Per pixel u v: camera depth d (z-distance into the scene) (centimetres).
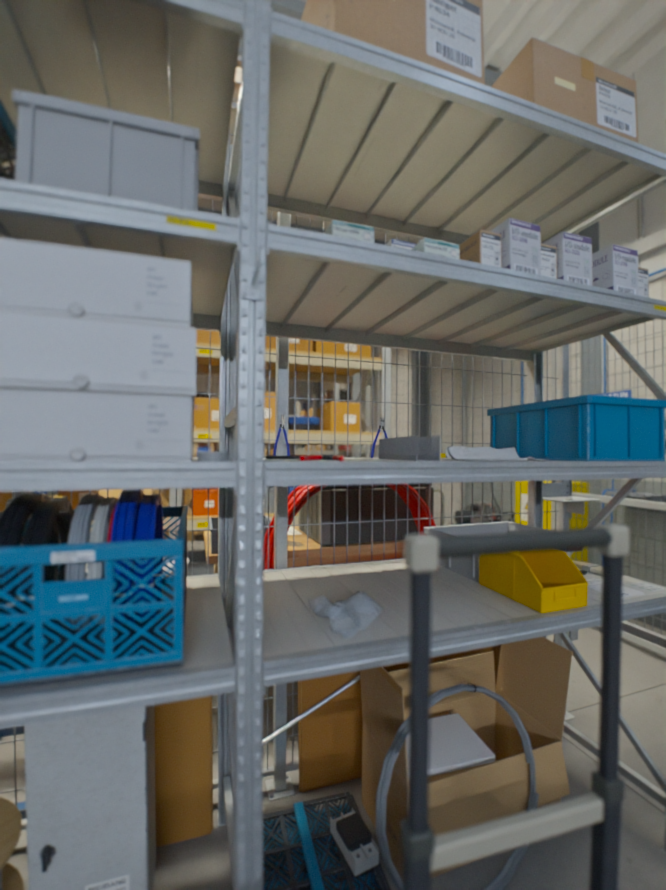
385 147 113.2
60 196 65.7
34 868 83.5
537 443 119.6
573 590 102.1
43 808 84.3
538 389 171.4
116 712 89.3
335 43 81.5
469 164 119.5
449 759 119.6
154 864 110.3
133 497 85.9
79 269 67.3
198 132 74.4
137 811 90.4
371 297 112.6
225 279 101.2
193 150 74.8
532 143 110.6
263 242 76.1
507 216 146.0
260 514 75.5
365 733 133.7
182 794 122.2
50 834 84.6
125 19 78.1
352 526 180.3
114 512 81.5
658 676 212.7
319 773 141.8
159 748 121.9
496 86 115.0
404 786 109.3
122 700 68.1
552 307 118.4
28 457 65.5
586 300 102.3
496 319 124.6
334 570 136.1
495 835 57.8
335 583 122.6
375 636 87.0
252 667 74.9
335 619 96.0
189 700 126.3
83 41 82.3
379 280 99.0
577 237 106.2
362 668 82.0
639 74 284.4
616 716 63.7
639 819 127.5
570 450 108.4
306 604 105.4
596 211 140.4
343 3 83.9
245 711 74.3
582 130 103.1
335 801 130.1
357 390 419.6
